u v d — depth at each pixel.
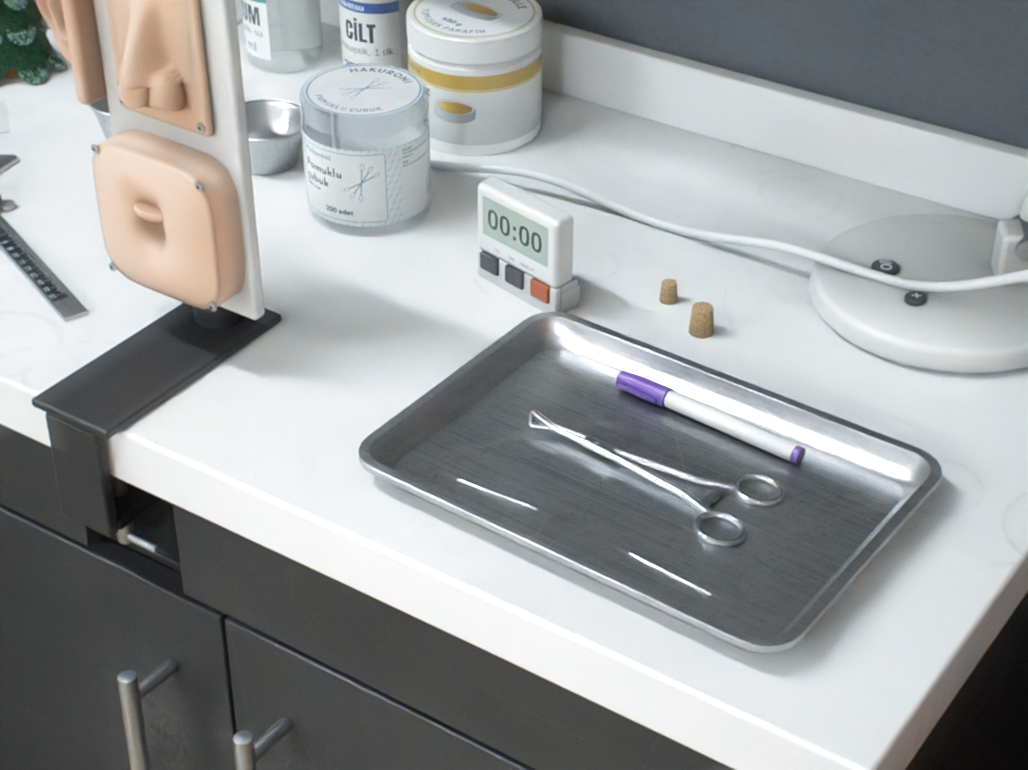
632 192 1.284
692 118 1.352
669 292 1.158
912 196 1.278
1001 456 1.033
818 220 1.251
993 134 1.239
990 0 1.197
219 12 0.984
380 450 1.019
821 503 0.993
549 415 1.060
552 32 1.388
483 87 1.298
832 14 1.265
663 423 1.053
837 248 1.183
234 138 1.025
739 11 1.306
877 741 0.854
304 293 1.174
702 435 1.044
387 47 1.378
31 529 1.200
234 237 1.054
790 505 0.992
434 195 1.280
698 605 0.925
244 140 1.028
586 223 1.249
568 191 1.285
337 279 1.188
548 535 0.970
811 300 1.168
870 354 1.117
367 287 1.180
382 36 1.372
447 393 1.059
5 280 1.186
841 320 1.123
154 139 1.056
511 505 0.991
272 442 1.043
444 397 1.057
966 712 1.020
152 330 1.127
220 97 1.015
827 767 0.851
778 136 1.317
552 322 1.120
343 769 1.124
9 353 1.117
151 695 1.213
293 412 1.067
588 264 1.204
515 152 1.333
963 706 1.009
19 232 1.236
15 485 1.185
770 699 0.876
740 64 1.326
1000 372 1.101
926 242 1.183
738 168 1.313
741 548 0.962
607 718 0.959
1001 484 1.012
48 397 1.069
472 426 1.051
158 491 1.059
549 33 1.390
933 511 0.993
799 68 1.300
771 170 1.310
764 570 0.948
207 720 1.188
